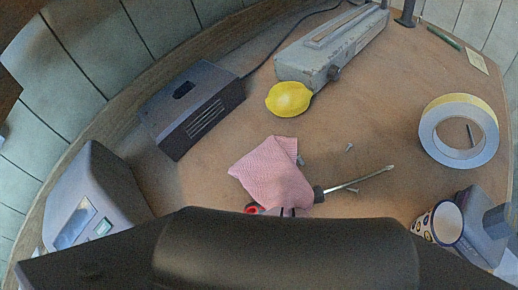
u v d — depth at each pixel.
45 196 0.226
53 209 0.142
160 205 0.259
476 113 0.129
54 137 0.245
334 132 0.276
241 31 0.422
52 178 0.234
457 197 0.175
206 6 0.363
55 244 0.125
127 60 0.310
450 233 0.136
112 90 0.317
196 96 0.274
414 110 0.271
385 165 0.235
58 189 0.166
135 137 0.345
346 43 0.299
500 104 0.233
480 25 0.303
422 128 0.207
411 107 0.275
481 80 0.279
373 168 0.237
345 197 0.225
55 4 0.130
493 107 0.235
